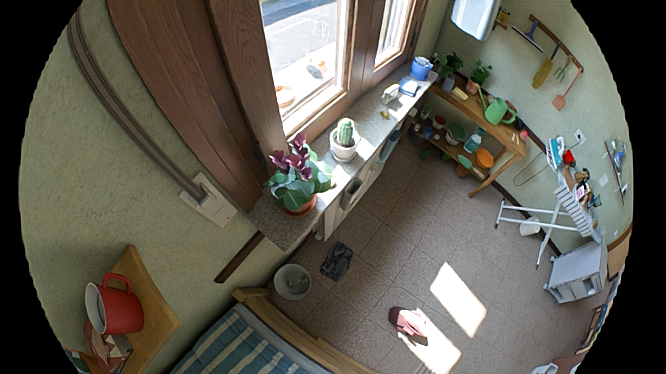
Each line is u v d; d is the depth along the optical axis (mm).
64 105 72
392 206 1604
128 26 94
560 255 1157
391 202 1617
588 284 588
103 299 139
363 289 1351
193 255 479
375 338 1197
